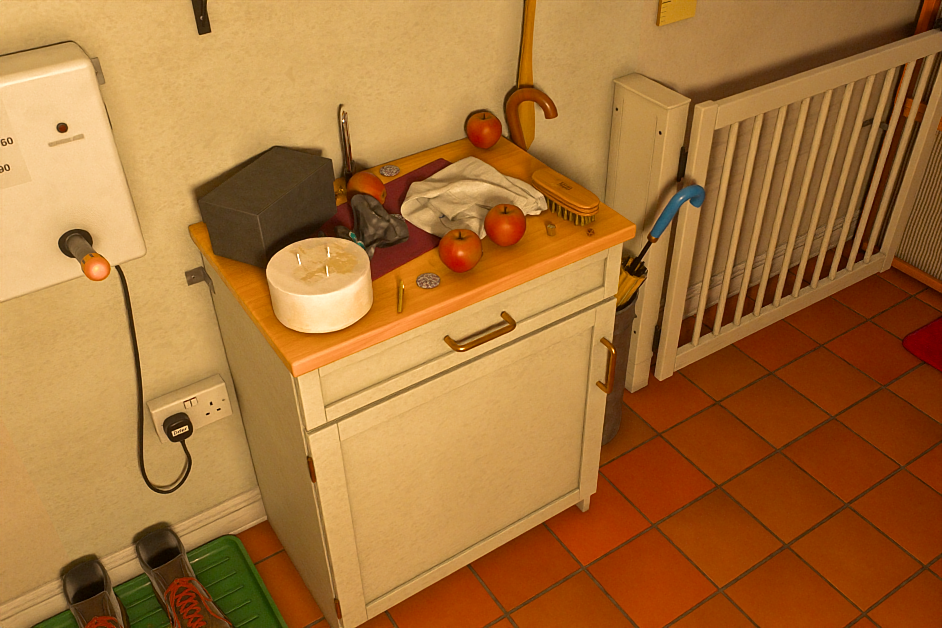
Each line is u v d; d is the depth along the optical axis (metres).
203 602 1.709
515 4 1.661
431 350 1.409
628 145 1.945
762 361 2.382
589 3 1.759
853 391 2.284
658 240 2.007
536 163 1.667
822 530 1.941
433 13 1.572
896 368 2.351
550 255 1.426
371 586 1.656
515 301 1.462
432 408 1.486
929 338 2.433
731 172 2.320
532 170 1.646
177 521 1.864
